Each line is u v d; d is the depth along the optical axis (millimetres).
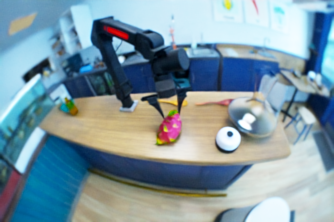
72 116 677
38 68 2822
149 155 392
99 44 385
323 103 855
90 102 769
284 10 816
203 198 996
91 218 863
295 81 1029
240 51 1574
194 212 898
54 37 2014
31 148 636
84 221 805
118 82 493
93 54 2400
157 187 1181
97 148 460
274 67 1325
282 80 1560
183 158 363
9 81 940
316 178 434
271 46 1489
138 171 903
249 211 393
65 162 1001
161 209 977
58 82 2426
